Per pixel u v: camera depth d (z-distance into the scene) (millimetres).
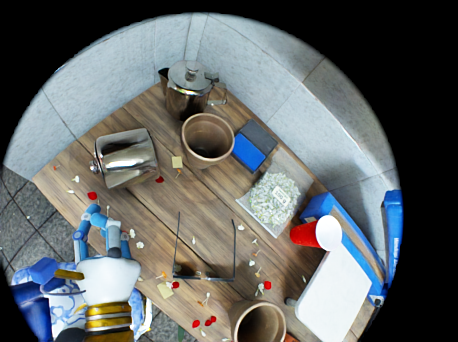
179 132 457
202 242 423
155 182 423
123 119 432
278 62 365
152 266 391
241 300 413
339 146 414
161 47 423
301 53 311
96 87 377
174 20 361
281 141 523
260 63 394
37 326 449
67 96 332
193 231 423
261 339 351
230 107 505
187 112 424
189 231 421
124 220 394
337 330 381
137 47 367
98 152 301
